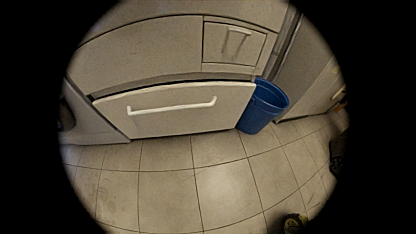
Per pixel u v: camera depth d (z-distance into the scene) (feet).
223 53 0.688
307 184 1.186
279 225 0.831
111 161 1.386
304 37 0.845
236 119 1.582
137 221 0.862
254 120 1.556
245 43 0.616
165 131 1.535
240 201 1.182
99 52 0.411
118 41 0.420
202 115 1.341
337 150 1.271
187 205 1.140
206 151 1.716
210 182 1.383
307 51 0.911
